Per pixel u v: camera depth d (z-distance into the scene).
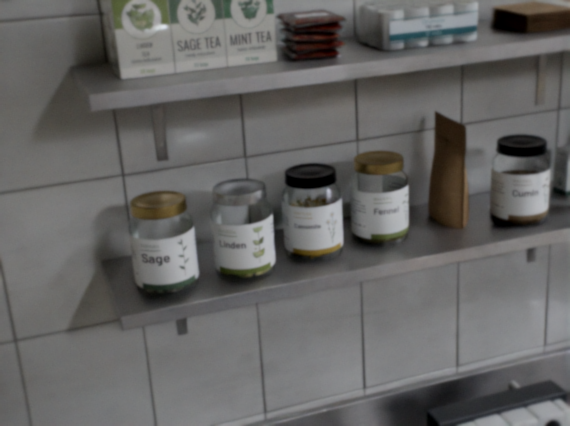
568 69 1.585
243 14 1.203
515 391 1.639
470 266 1.660
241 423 1.601
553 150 1.635
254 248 1.274
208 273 1.331
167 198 1.249
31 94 1.281
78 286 1.405
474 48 1.256
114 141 1.346
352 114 1.468
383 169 1.350
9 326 1.388
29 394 1.439
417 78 1.487
